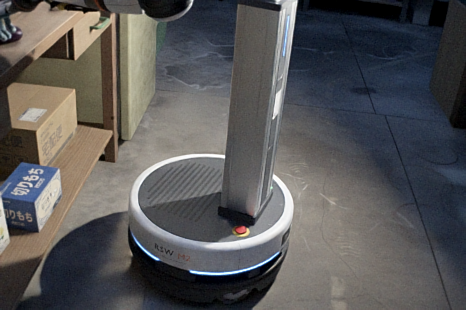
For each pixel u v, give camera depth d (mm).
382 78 3421
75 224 1926
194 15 4310
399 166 2459
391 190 2276
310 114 2865
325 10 4788
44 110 1897
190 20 4181
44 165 1870
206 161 1877
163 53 3498
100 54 2198
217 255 1493
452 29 2991
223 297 1623
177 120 2690
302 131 2688
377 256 1892
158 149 2432
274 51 1316
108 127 2218
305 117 2828
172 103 2855
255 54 1338
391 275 1807
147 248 1574
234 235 1538
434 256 1911
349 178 2337
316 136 2653
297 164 2408
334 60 3635
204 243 1497
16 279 1444
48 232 1633
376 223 2064
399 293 1731
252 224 1583
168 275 1570
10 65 1135
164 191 1702
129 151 2398
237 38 1337
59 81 2279
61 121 1978
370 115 2916
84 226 1920
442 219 2113
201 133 2591
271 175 1647
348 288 1741
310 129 2713
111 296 1637
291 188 2237
